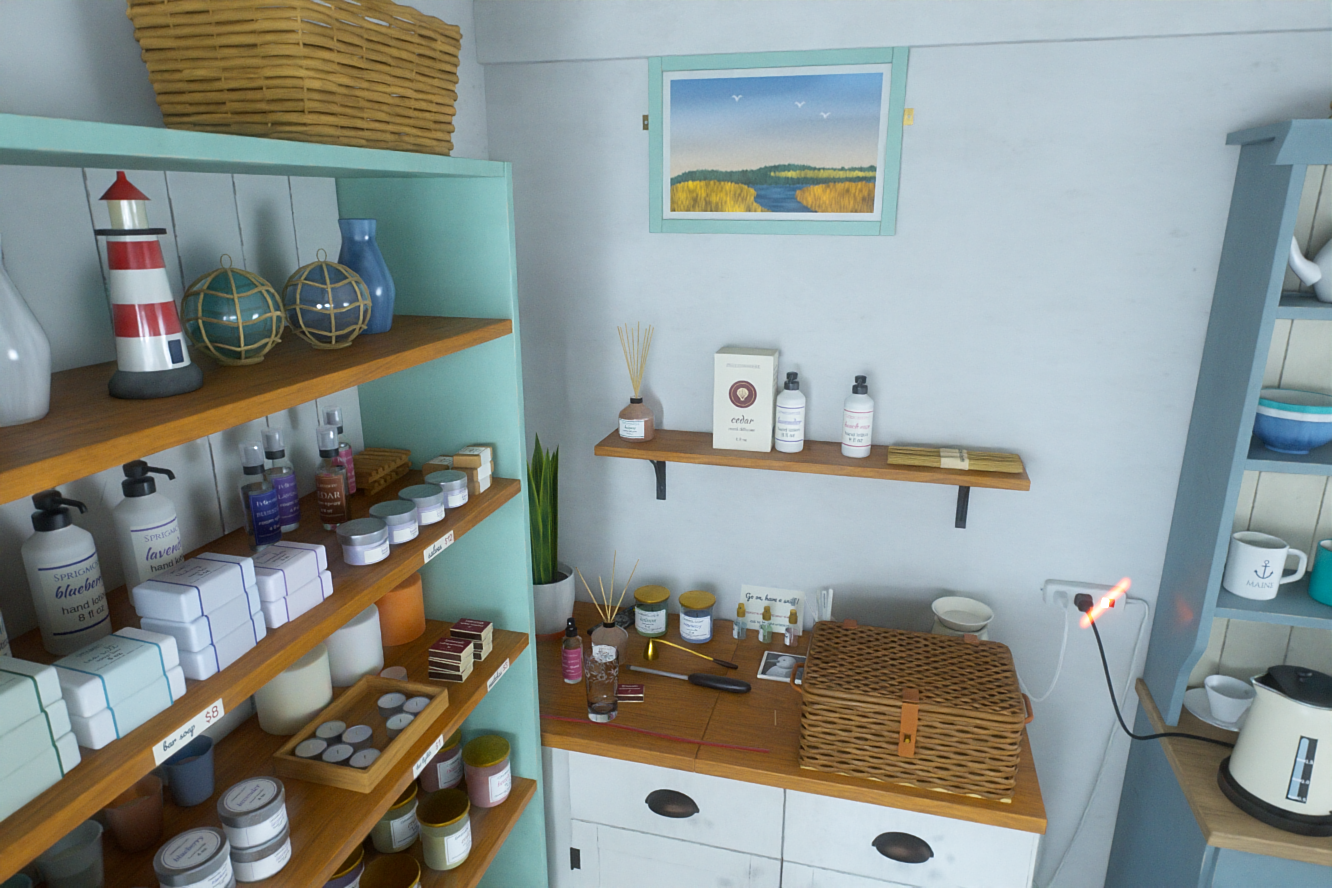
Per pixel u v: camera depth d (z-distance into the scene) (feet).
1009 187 5.138
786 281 5.645
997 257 5.265
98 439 2.083
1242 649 5.452
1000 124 5.056
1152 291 5.093
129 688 2.322
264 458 3.902
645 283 5.903
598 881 5.333
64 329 2.916
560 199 5.895
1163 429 5.291
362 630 4.150
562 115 5.728
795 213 5.477
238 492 3.761
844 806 4.706
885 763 4.587
